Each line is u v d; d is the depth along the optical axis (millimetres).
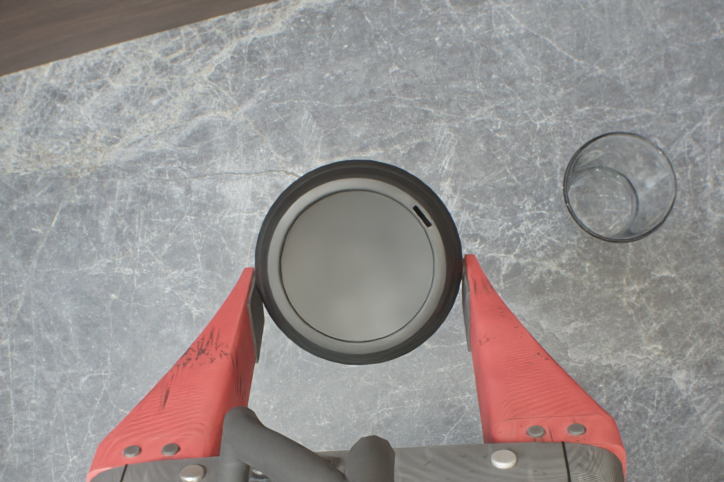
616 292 650
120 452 264
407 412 661
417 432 661
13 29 607
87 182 676
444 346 659
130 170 673
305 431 667
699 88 644
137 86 672
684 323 647
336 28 661
